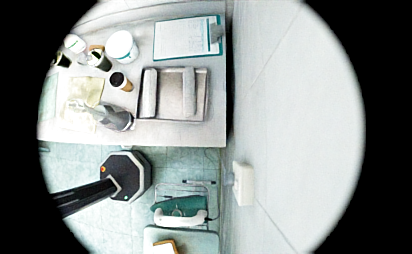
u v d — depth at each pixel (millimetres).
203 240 594
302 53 130
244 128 414
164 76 630
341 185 82
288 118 165
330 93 96
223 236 1028
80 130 644
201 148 1488
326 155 101
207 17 639
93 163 1582
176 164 1496
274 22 190
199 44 629
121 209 1505
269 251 191
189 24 643
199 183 1459
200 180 1461
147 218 1471
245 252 334
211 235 594
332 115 95
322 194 102
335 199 86
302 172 133
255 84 304
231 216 644
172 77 626
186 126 605
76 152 1616
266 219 219
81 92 665
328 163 98
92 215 1529
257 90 290
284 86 173
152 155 1527
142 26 671
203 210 557
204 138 594
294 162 149
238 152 509
